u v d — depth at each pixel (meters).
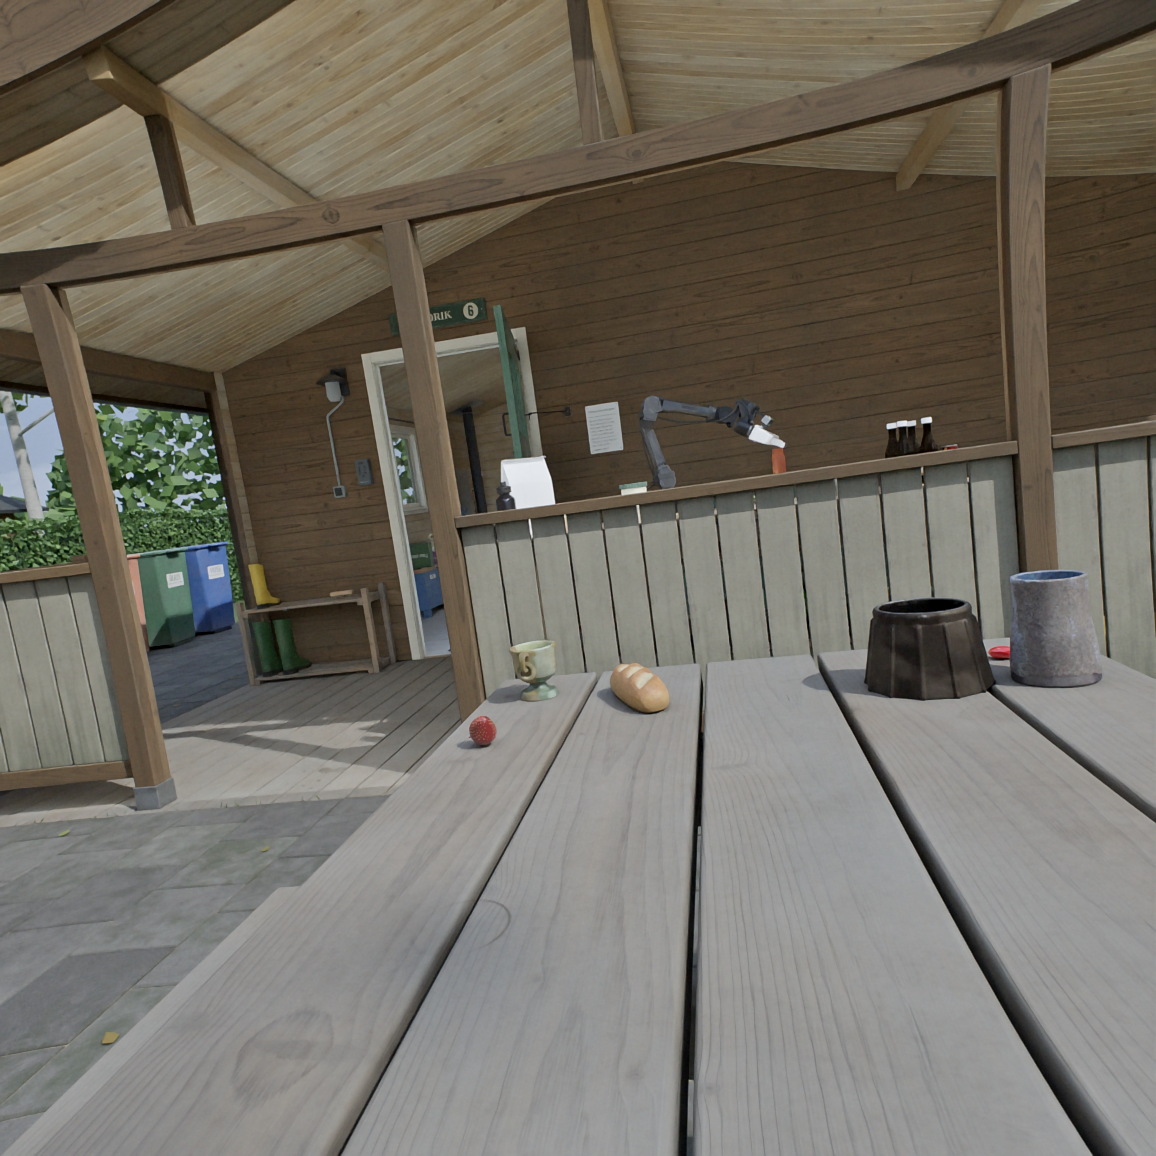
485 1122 0.348
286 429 5.349
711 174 4.683
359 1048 0.406
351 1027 0.423
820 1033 0.374
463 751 0.854
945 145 4.140
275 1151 0.354
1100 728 0.696
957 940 0.429
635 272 4.828
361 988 0.456
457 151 3.872
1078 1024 0.368
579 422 5.009
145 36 2.587
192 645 7.723
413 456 8.600
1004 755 0.661
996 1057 0.352
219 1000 0.466
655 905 0.498
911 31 3.232
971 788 0.607
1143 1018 0.372
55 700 3.153
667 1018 0.395
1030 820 0.548
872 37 3.286
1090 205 4.400
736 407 2.905
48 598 3.096
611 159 2.505
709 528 2.632
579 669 2.777
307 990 0.462
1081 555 2.457
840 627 2.605
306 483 5.379
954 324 4.575
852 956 0.426
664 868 0.542
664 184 4.734
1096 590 2.464
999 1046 0.358
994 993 0.421
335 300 4.967
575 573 2.731
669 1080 0.357
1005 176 2.340
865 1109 0.331
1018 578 0.858
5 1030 1.853
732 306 4.760
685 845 0.573
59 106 2.729
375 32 2.905
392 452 5.292
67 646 3.111
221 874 2.423
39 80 2.632
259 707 4.614
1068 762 0.634
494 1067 0.379
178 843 2.722
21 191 3.026
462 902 0.537
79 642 3.104
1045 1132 0.320
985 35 3.193
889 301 4.614
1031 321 2.362
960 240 4.514
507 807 0.684
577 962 0.450
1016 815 0.557
